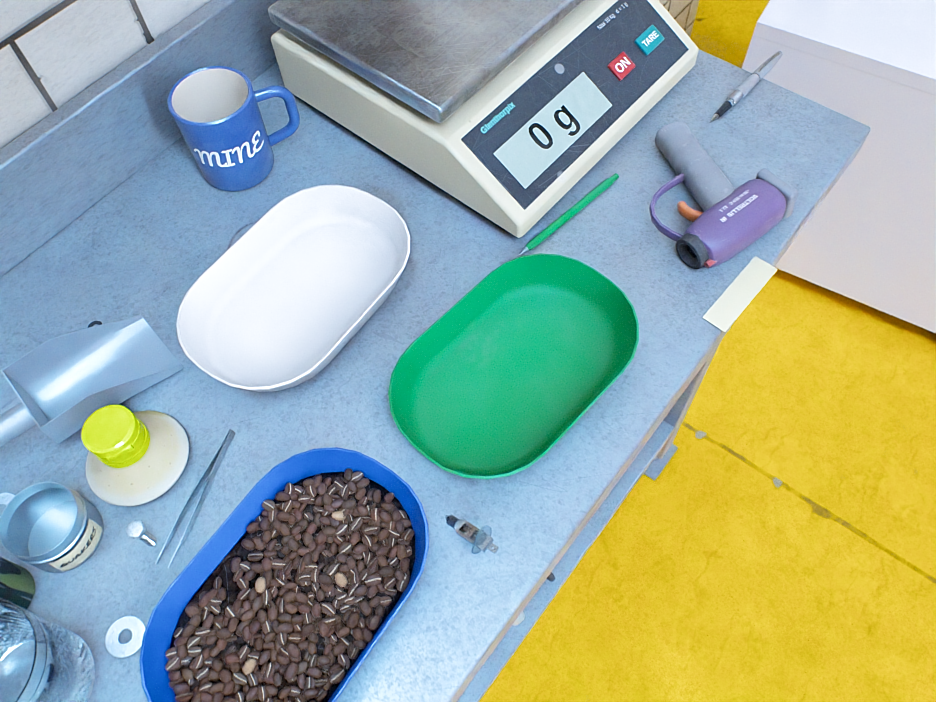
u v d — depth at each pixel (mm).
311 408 686
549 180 751
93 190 797
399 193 804
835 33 1304
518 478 648
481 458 654
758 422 1638
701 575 1487
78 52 762
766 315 1766
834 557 1496
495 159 735
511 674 1412
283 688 558
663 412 679
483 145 733
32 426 686
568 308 724
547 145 756
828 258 1652
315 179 817
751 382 1685
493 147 736
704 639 1430
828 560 1493
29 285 761
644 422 669
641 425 667
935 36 1292
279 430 676
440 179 772
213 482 655
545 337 710
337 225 782
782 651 1416
